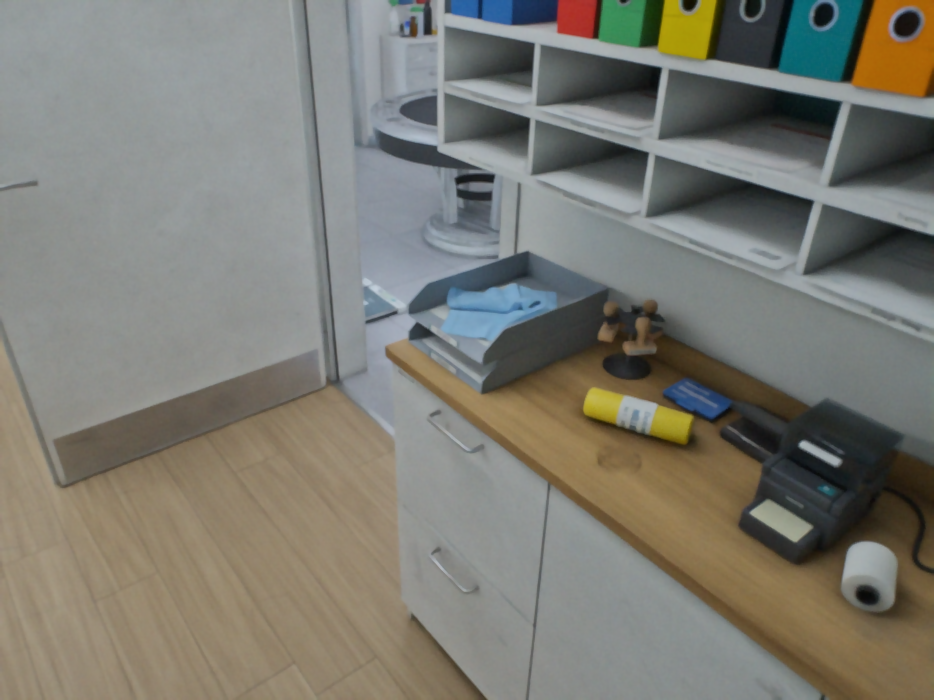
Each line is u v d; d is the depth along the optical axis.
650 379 1.465
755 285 1.326
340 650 1.943
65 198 2.096
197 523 2.335
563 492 1.210
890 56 0.752
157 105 2.145
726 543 1.084
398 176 5.441
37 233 2.089
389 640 1.972
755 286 1.326
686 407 1.360
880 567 0.969
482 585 1.576
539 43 1.137
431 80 5.819
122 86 2.067
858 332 1.201
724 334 1.413
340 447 2.678
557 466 1.229
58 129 2.013
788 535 1.046
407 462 1.682
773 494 1.102
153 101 2.134
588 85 1.241
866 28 0.789
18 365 2.209
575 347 1.540
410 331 1.562
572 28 1.074
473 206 4.535
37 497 2.426
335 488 2.487
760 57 0.865
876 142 0.884
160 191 2.255
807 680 0.920
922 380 1.145
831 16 0.829
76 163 2.076
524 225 1.780
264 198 2.481
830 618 0.972
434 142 3.569
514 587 1.467
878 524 1.125
